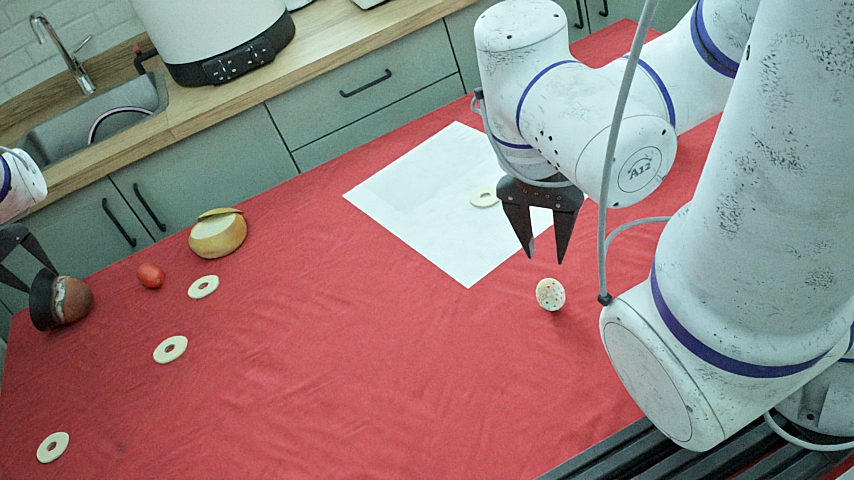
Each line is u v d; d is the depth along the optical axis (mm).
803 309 459
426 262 1251
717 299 498
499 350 1042
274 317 1259
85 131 1954
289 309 1264
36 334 1450
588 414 915
